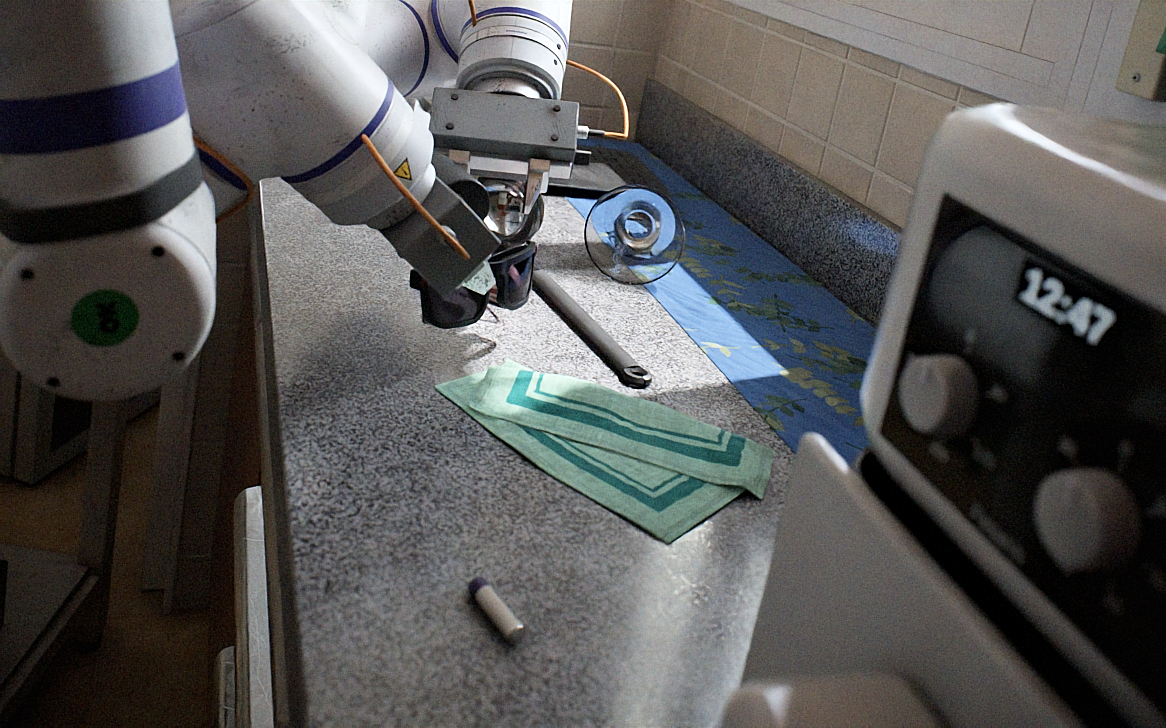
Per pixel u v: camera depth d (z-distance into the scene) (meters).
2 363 1.872
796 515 0.463
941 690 0.364
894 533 0.400
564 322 0.938
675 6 1.673
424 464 0.676
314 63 0.659
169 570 1.660
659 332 0.956
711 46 1.536
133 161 0.502
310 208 1.104
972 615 0.358
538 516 0.644
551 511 0.652
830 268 1.162
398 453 0.683
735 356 0.933
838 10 1.229
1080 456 0.324
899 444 0.408
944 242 0.396
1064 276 0.338
